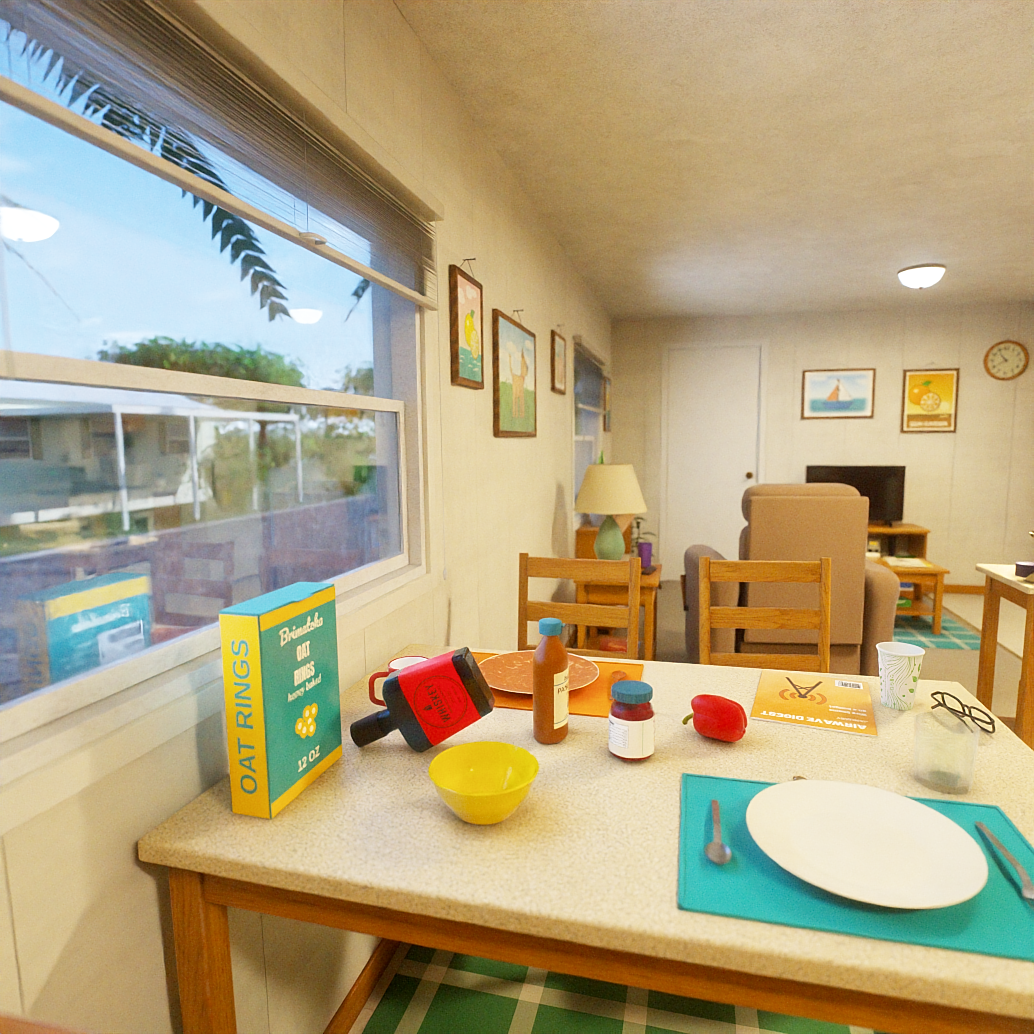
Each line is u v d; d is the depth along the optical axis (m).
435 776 0.897
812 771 0.994
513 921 0.709
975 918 0.677
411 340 1.719
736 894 0.723
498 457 2.464
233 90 0.960
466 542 2.130
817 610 1.829
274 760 0.884
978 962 0.621
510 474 2.633
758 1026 1.398
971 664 3.630
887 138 2.261
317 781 0.980
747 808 0.893
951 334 5.139
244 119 1.045
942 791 0.929
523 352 2.720
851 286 4.490
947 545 5.312
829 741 1.092
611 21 1.620
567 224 3.169
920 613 4.177
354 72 1.371
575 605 1.912
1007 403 5.094
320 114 1.150
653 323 5.700
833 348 5.365
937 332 5.162
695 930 0.672
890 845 0.793
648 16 1.601
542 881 0.752
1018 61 1.782
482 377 2.187
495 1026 1.408
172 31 0.847
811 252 3.666
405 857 0.798
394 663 1.238
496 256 2.389
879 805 0.868
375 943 1.544
